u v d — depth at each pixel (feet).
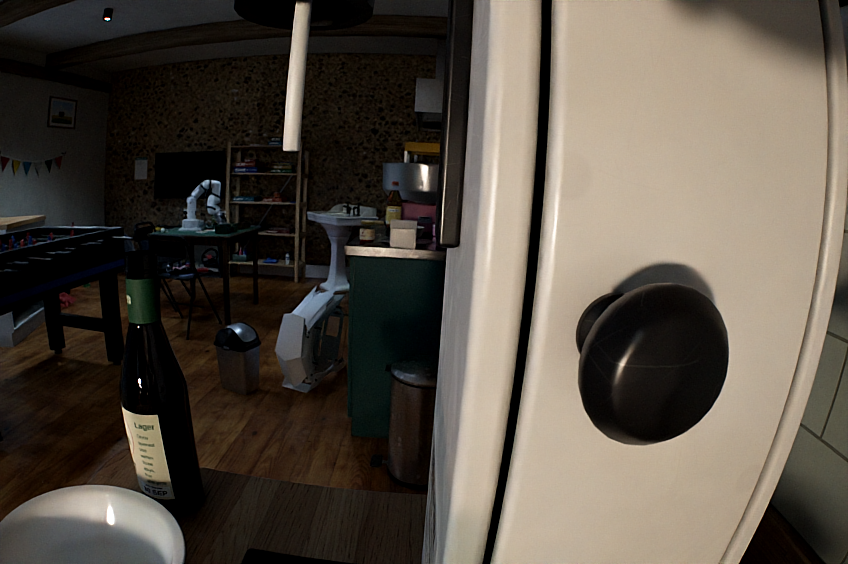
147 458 1.042
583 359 0.275
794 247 0.343
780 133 0.322
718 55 0.309
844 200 0.333
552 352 0.357
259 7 0.569
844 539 0.617
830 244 0.344
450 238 0.521
